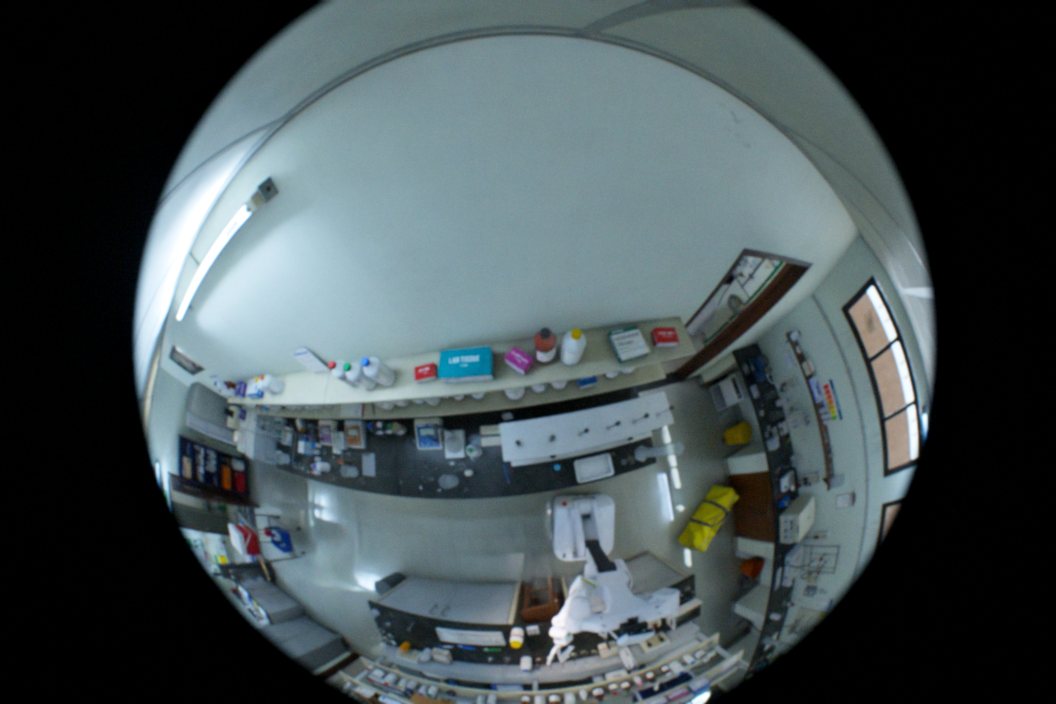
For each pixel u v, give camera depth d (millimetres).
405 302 628
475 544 1640
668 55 112
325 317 583
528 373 856
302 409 1039
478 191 390
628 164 362
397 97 179
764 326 1409
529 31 112
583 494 1852
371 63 90
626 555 1522
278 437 1219
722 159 311
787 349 1385
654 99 223
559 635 466
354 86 122
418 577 1347
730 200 415
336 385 820
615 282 707
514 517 1807
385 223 394
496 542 1662
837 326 736
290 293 441
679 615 526
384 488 1175
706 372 2284
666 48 92
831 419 718
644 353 848
